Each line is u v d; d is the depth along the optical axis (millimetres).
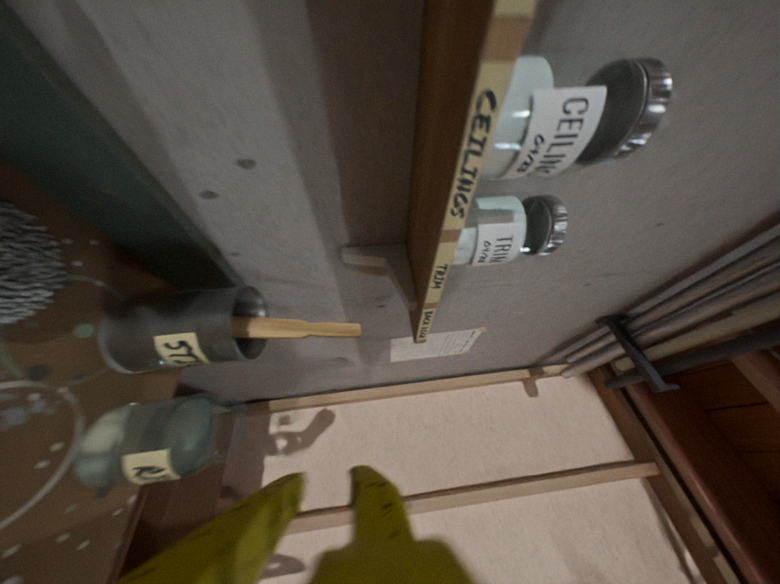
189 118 217
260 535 59
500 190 320
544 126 154
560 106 149
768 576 741
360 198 305
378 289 478
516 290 548
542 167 179
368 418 1116
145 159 239
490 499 890
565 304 643
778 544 780
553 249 270
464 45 118
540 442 1065
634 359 686
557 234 254
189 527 775
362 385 1112
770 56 231
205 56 186
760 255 462
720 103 261
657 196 362
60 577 217
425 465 1017
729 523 808
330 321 564
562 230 252
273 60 192
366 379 1033
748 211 416
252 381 867
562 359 1161
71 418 235
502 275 490
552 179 315
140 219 268
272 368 780
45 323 223
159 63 186
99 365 262
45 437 216
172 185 263
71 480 230
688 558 866
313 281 432
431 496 913
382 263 369
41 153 206
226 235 327
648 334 667
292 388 1010
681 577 840
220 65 191
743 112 272
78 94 188
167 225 278
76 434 237
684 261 531
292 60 194
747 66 235
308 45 188
